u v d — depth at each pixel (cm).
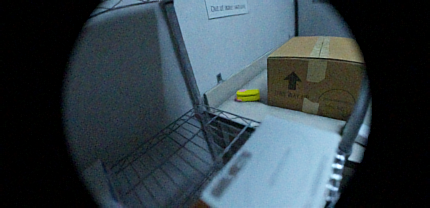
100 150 31.7
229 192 16.2
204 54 50.8
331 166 15.6
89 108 28.3
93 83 27.9
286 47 49.1
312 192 13.8
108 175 23.6
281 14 97.6
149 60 36.6
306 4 106.0
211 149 67.9
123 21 29.3
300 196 13.8
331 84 35.0
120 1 25.5
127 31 30.6
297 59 37.7
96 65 27.6
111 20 27.3
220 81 59.6
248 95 57.5
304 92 41.3
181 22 40.8
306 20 113.8
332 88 35.3
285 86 44.5
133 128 37.4
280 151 19.5
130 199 40.3
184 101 48.9
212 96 55.0
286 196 14.2
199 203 15.7
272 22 88.2
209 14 47.7
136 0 29.9
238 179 17.4
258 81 73.0
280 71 42.9
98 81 28.7
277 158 18.7
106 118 31.6
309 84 39.1
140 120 38.5
